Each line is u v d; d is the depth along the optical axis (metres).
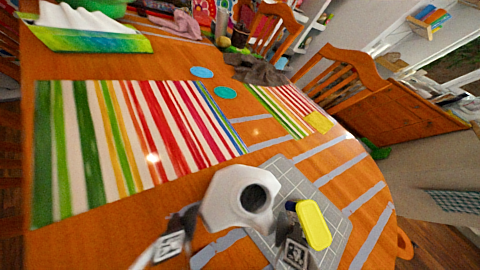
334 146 0.484
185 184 0.247
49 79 0.278
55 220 0.171
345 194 0.365
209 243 0.209
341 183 0.385
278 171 0.332
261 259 0.219
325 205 0.319
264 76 0.599
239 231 0.232
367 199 0.381
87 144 0.232
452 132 1.317
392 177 1.105
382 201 0.398
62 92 0.271
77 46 0.333
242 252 0.216
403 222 1.273
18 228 0.219
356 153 0.506
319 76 0.641
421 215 1.058
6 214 0.549
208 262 0.196
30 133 0.215
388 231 0.339
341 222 0.306
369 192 0.402
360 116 1.846
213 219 0.130
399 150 1.458
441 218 0.972
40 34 0.286
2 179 0.240
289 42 0.701
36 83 0.264
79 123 0.247
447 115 1.272
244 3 1.075
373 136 1.824
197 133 0.321
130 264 0.171
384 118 1.654
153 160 0.252
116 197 0.204
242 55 0.601
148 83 0.363
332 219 0.303
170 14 0.652
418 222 1.342
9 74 0.363
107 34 0.357
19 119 0.315
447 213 0.935
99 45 0.354
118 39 0.365
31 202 0.173
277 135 0.415
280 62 1.463
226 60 0.594
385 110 1.616
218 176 0.159
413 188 1.027
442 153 1.039
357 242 0.293
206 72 0.484
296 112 0.536
